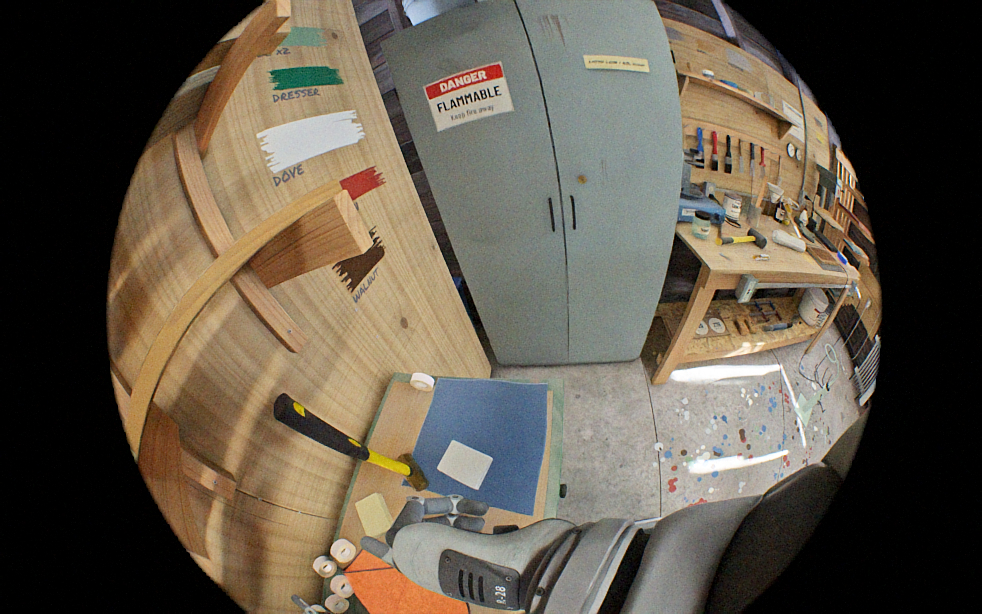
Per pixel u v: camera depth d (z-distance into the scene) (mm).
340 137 390
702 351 940
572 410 1203
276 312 274
